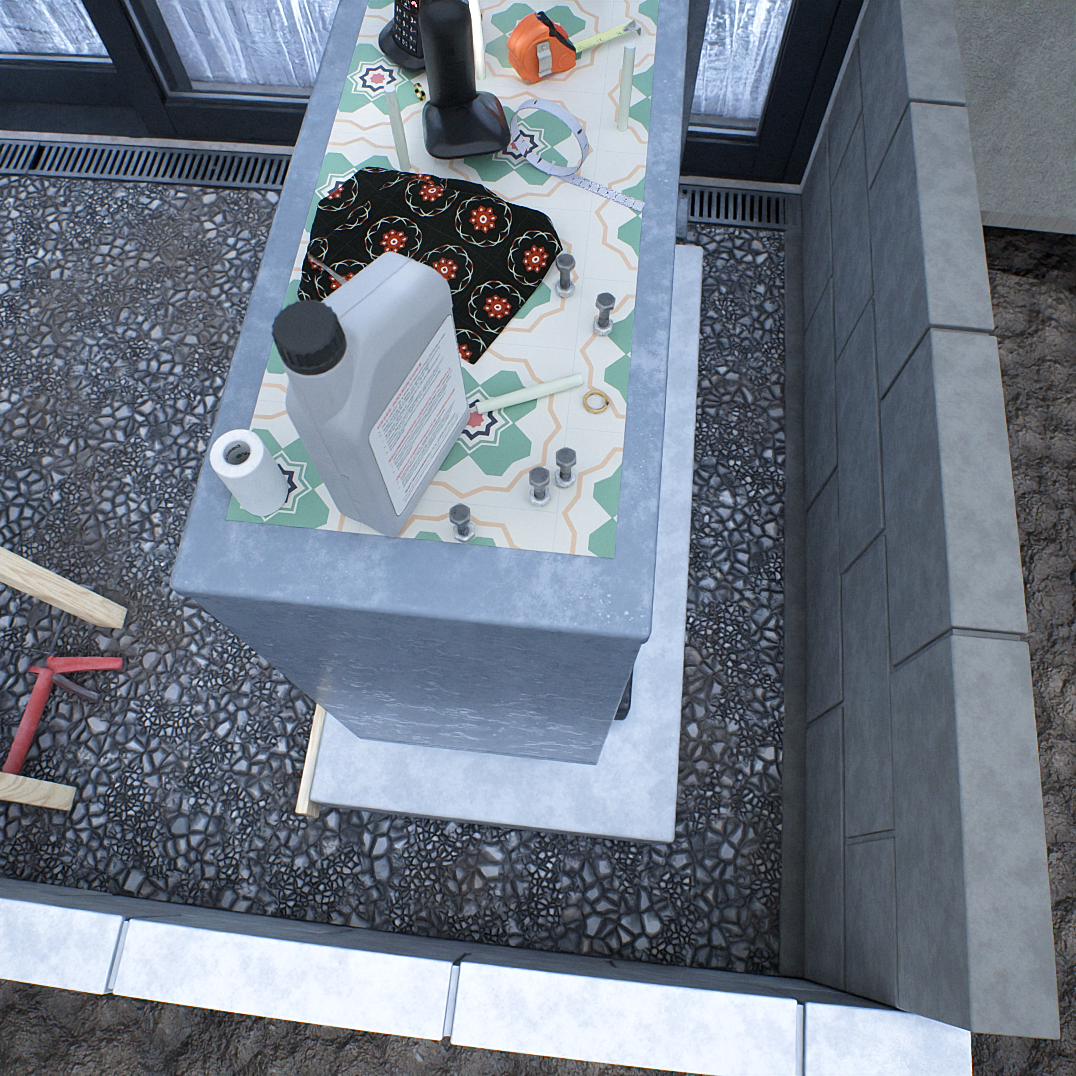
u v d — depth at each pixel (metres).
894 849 1.192
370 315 0.566
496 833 1.635
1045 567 1.973
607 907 1.587
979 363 1.224
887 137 1.521
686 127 1.887
